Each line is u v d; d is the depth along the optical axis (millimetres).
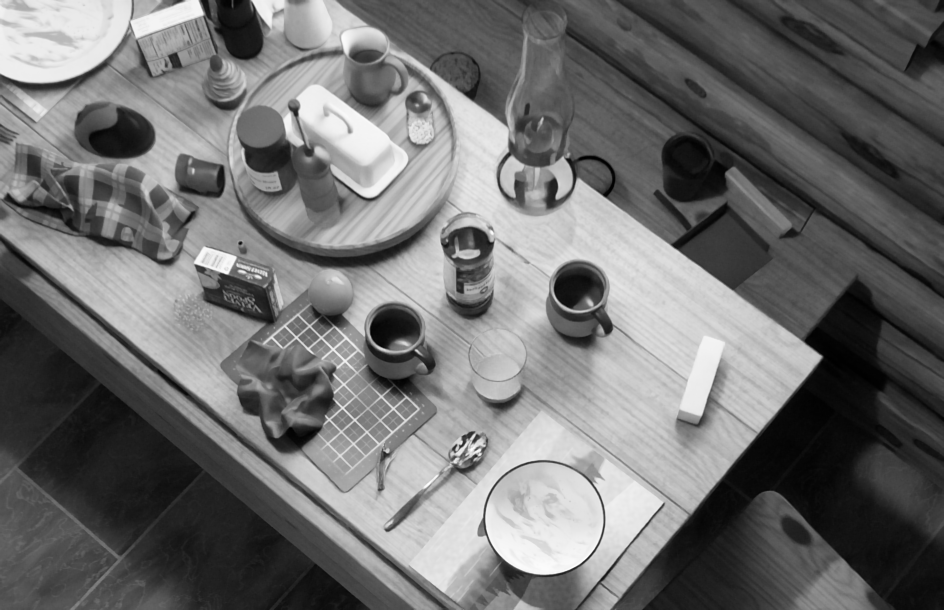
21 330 2595
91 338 1793
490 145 1832
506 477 1634
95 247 1797
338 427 1716
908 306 2137
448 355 1745
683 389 1727
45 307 1858
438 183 1771
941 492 2474
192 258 1792
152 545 2469
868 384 2385
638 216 2137
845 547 2447
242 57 1866
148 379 1774
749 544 1981
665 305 1761
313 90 1745
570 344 1747
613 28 2101
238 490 1967
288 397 1725
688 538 2457
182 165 1769
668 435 1709
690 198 2134
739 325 1751
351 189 1771
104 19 1886
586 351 1744
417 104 1708
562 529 1668
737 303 1760
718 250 2116
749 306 1758
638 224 1795
